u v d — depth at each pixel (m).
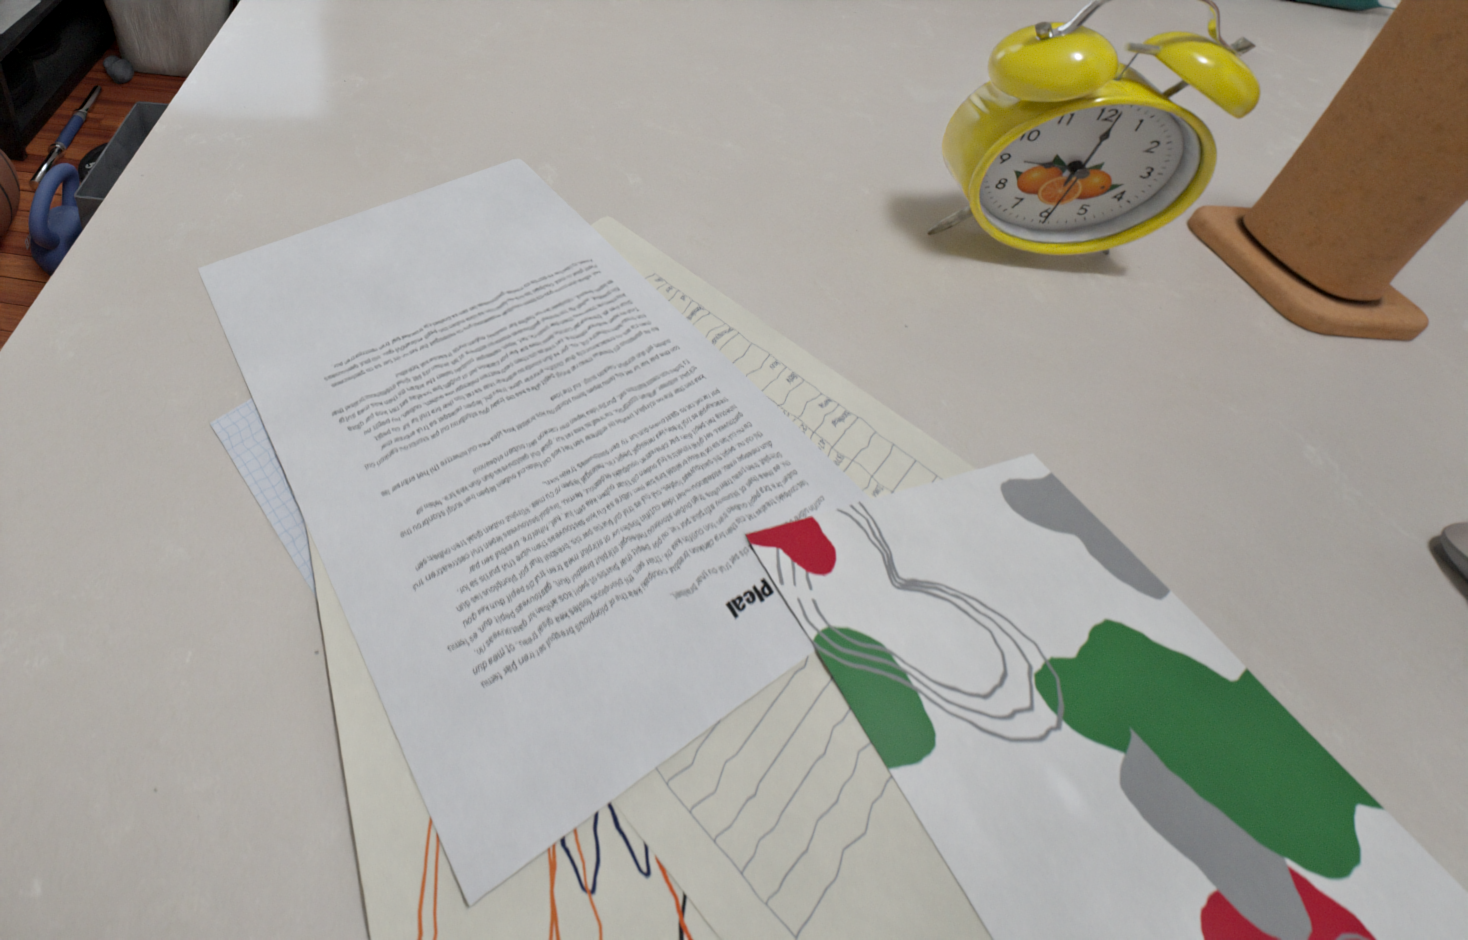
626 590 0.311
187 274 0.446
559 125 0.559
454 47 0.643
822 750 0.271
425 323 0.416
